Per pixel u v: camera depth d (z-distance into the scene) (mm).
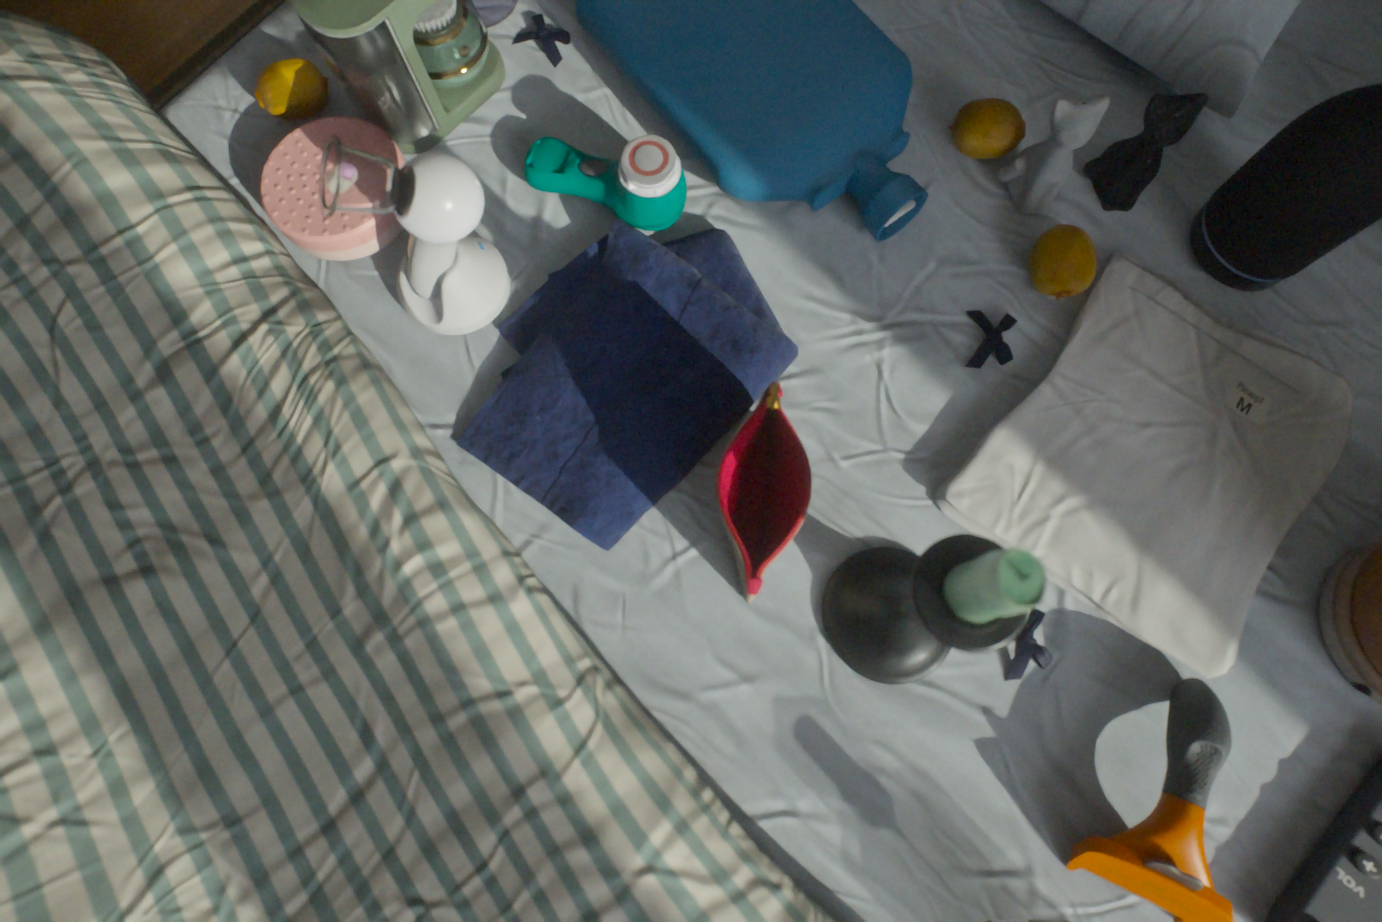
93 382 534
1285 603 569
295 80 635
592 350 588
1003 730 543
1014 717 545
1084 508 568
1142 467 579
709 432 574
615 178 612
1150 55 642
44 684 486
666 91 632
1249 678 554
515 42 698
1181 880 473
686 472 576
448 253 562
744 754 536
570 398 580
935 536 579
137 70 1355
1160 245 647
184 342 538
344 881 455
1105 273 623
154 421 527
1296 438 586
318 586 489
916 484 590
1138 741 542
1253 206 564
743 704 545
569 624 497
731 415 578
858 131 624
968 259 642
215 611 494
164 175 580
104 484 518
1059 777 535
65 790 470
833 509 584
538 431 580
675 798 450
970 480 573
